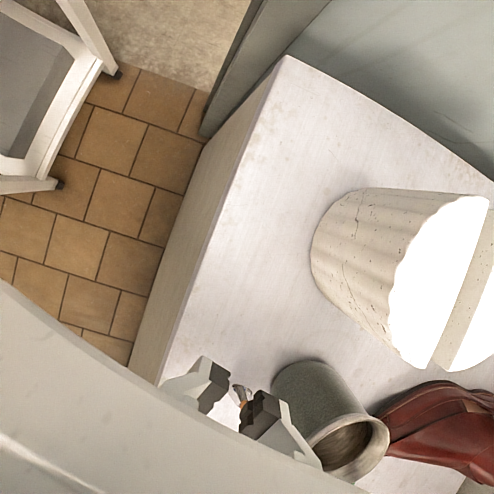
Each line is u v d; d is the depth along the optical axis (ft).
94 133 3.304
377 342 1.105
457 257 0.603
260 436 0.411
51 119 2.557
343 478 0.780
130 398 0.243
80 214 3.457
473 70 0.765
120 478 0.175
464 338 0.665
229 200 0.876
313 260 0.936
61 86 2.513
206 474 0.218
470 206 0.586
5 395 0.173
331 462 0.828
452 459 0.982
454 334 0.693
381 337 0.671
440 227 0.576
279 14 0.835
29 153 2.571
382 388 1.167
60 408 0.192
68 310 3.642
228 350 0.972
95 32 2.125
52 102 2.525
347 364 1.094
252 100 1.106
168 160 3.569
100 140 3.338
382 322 0.622
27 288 3.465
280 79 0.835
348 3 0.714
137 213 3.613
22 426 0.164
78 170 3.349
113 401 0.229
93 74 2.594
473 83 0.819
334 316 1.034
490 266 0.647
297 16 0.816
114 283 3.715
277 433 0.393
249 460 0.258
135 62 3.231
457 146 1.300
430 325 0.624
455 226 0.585
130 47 3.177
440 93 0.956
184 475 0.206
